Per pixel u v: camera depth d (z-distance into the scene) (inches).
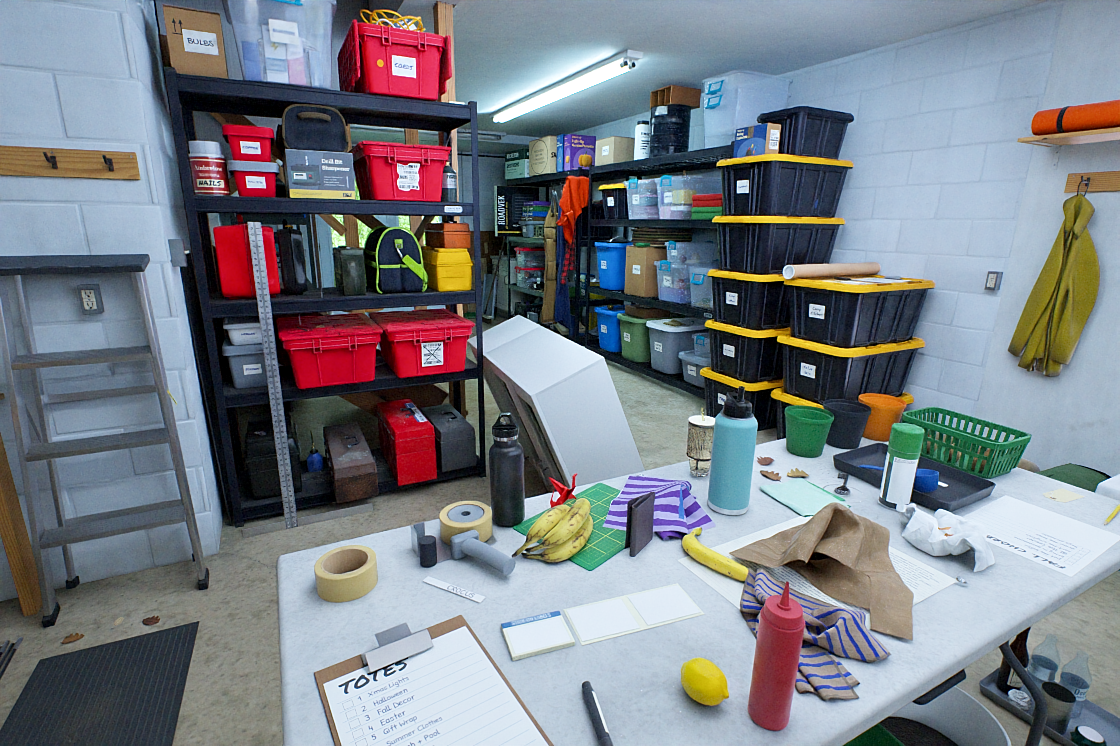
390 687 30.18
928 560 42.57
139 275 74.09
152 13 90.37
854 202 145.99
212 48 83.67
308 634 34.19
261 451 100.59
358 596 37.44
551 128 259.21
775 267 138.20
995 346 120.82
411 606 36.83
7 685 65.24
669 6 112.37
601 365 90.59
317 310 97.55
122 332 78.75
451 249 107.68
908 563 42.11
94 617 76.69
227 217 216.44
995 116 115.99
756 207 134.97
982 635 34.79
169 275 79.73
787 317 144.47
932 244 129.93
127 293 77.98
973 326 124.12
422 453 109.33
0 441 73.05
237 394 94.81
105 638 72.88
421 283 106.49
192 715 61.74
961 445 62.90
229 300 93.55
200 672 67.65
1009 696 64.15
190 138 97.71
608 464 96.03
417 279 105.94
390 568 40.84
